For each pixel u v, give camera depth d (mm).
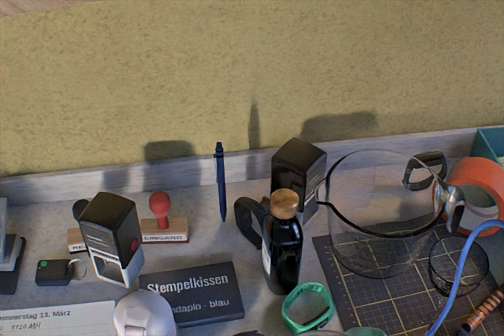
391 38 747
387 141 851
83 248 754
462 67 796
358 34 736
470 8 730
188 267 743
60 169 807
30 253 755
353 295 706
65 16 654
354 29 730
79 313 665
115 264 745
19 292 706
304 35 726
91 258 752
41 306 692
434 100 830
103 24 671
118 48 696
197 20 689
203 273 716
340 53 752
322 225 795
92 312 667
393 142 854
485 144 826
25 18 644
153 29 687
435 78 803
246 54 732
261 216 729
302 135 836
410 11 723
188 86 751
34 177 794
